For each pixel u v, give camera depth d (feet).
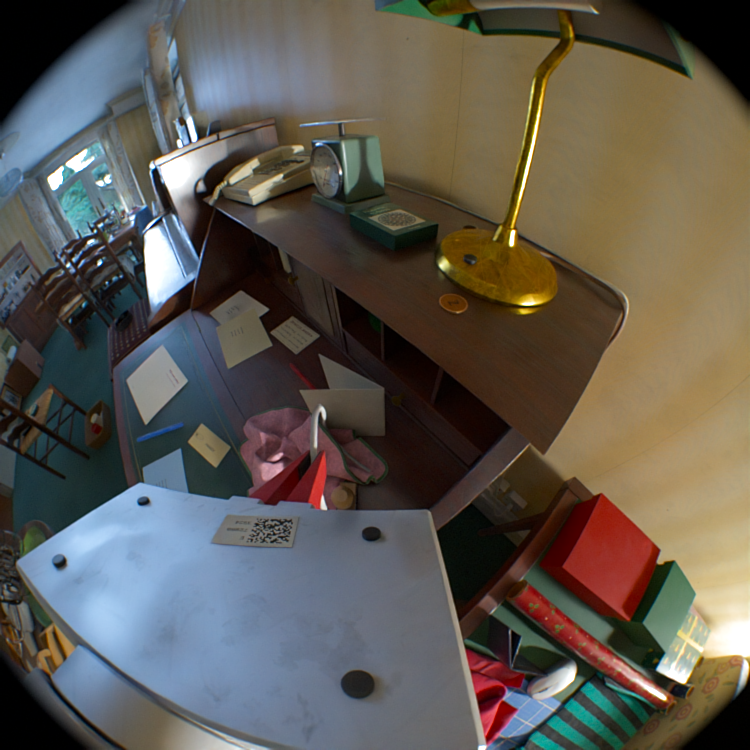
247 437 1.456
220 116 2.230
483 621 1.112
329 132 1.434
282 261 1.845
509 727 0.635
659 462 1.015
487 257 0.735
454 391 1.310
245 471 1.381
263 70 1.182
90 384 4.843
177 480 1.324
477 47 0.465
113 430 4.135
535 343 0.642
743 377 0.440
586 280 0.830
